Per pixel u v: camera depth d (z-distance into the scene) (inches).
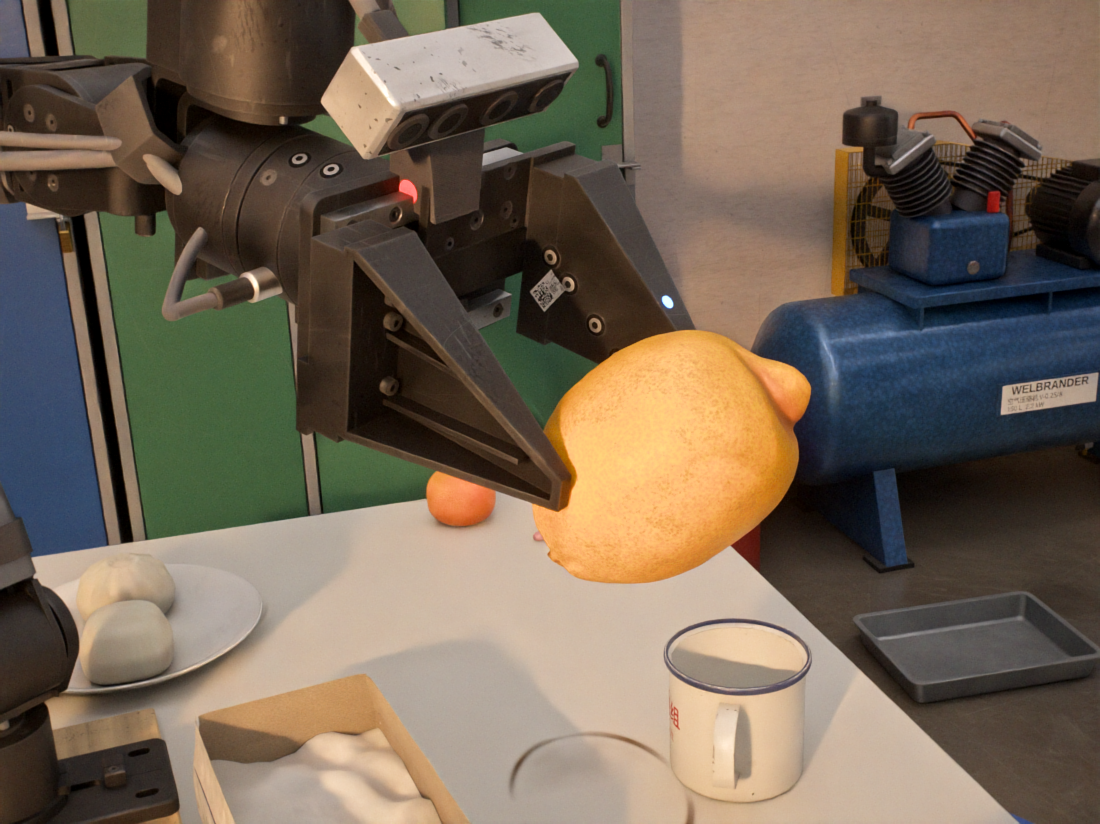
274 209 18.81
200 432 89.13
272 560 45.87
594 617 41.17
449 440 17.17
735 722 30.46
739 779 31.83
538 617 41.31
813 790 32.52
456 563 45.10
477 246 19.08
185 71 19.06
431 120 16.62
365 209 17.39
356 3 17.15
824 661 38.19
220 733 31.68
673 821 31.60
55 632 29.86
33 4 78.57
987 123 109.04
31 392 85.25
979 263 107.01
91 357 85.66
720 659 34.34
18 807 30.59
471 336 16.29
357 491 92.39
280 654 39.76
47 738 31.09
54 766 31.45
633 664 38.44
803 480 109.20
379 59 16.06
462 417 16.91
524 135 89.25
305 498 92.63
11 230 81.99
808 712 35.75
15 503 87.09
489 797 32.76
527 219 19.62
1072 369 108.13
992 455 111.89
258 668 39.04
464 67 16.86
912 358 104.65
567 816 31.93
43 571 45.74
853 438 104.12
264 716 32.01
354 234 16.44
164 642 38.00
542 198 19.33
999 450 110.88
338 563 45.45
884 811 31.65
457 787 33.19
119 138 19.80
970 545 112.39
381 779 31.53
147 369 86.88
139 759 33.30
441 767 34.02
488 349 16.36
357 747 32.54
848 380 103.05
